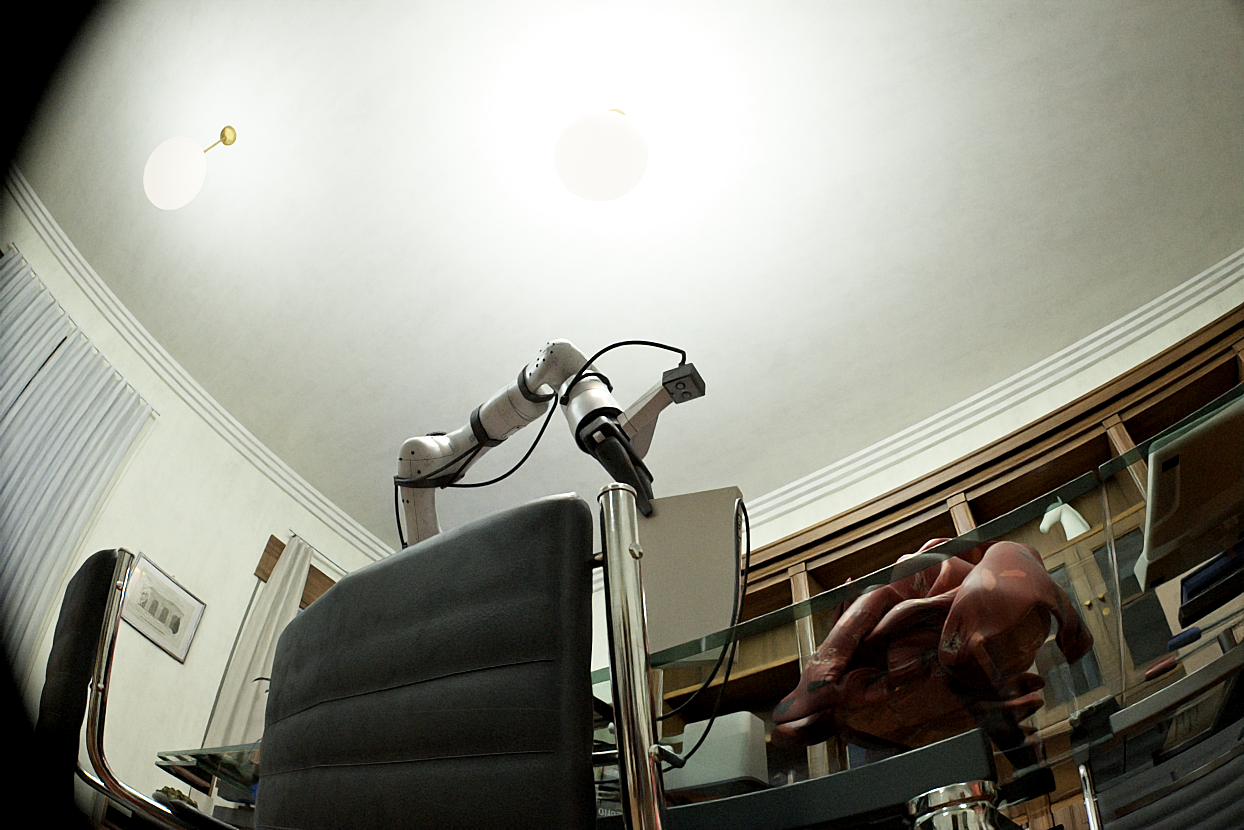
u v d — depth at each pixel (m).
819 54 2.289
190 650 2.676
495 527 0.407
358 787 0.331
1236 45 1.896
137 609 2.457
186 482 3.108
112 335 2.860
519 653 0.342
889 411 3.486
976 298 3.012
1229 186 2.429
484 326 3.138
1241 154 2.290
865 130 2.496
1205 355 2.263
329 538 3.977
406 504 1.051
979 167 2.567
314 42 2.132
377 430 3.587
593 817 0.287
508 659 0.342
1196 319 2.778
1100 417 2.498
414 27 2.158
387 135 2.468
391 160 2.548
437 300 3.034
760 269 2.946
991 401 3.341
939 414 3.479
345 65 2.228
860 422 3.537
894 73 2.320
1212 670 0.320
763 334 3.175
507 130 2.498
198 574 2.947
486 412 1.014
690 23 2.218
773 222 2.792
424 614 0.392
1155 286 2.890
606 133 1.984
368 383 3.361
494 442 1.039
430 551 0.426
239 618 3.081
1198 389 2.308
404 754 0.331
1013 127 2.425
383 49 2.205
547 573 0.372
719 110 2.462
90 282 2.702
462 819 0.283
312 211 2.675
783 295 3.033
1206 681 0.319
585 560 0.390
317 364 3.269
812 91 2.395
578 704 0.324
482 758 0.306
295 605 3.385
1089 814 1.028
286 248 2.792
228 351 3.188
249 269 2.851
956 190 2.649
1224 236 2.630
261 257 2.812
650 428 0.900
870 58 2.285
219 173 2.475
